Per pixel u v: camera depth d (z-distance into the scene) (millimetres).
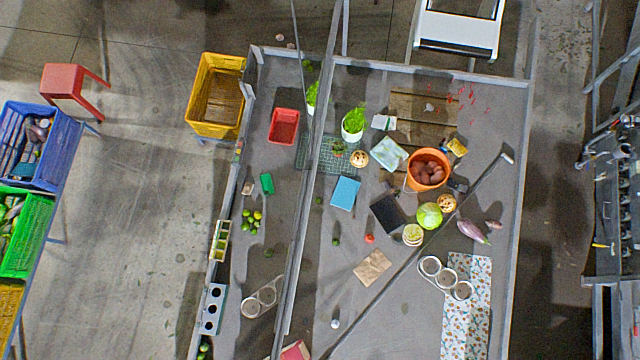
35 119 3594
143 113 3936
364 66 3219
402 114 3116
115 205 3707
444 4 4186
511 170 2989
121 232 3643
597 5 3929
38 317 3471
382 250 2857
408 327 2725
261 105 3158
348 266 2834
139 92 3994
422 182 2826
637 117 3105
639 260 2931
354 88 3181
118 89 4006
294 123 3111
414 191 2962
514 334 3366
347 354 2688
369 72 3214
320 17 4174
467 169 2997
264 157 3049
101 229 3653
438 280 2679
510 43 4057
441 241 2866
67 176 3494
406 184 2974
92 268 3567
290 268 1737
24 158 3839
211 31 4155
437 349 2687
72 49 4129
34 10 4255
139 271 3553
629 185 3150
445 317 2735
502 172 2986
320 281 2811
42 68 4080
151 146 3847
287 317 1716
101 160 3821
